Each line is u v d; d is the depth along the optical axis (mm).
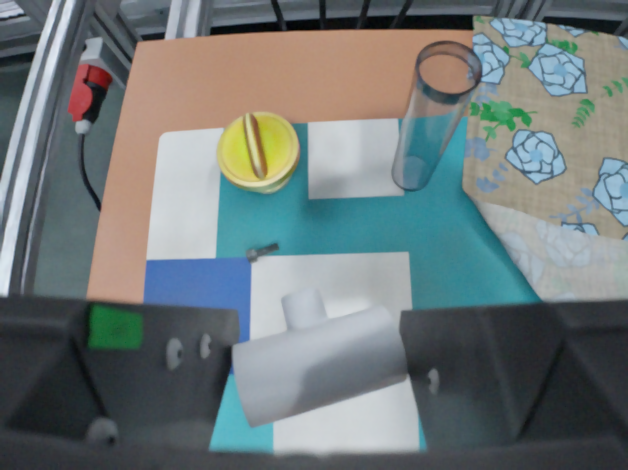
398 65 286
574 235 240
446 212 251
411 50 288
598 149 256
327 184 263
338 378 113
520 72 276
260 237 257
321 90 285
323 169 266
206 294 250
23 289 292
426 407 98
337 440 222
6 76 1401
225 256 255
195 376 86
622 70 271
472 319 69
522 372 51
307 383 111
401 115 275
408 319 121
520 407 51
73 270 1166
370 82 283
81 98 775
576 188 250
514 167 255
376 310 126
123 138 288
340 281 245
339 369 113
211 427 98
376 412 224
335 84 285
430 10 1078
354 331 118
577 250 238
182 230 262
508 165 255
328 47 294
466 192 247
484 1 1032
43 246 1195
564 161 255
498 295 236
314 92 285
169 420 70
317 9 1083
